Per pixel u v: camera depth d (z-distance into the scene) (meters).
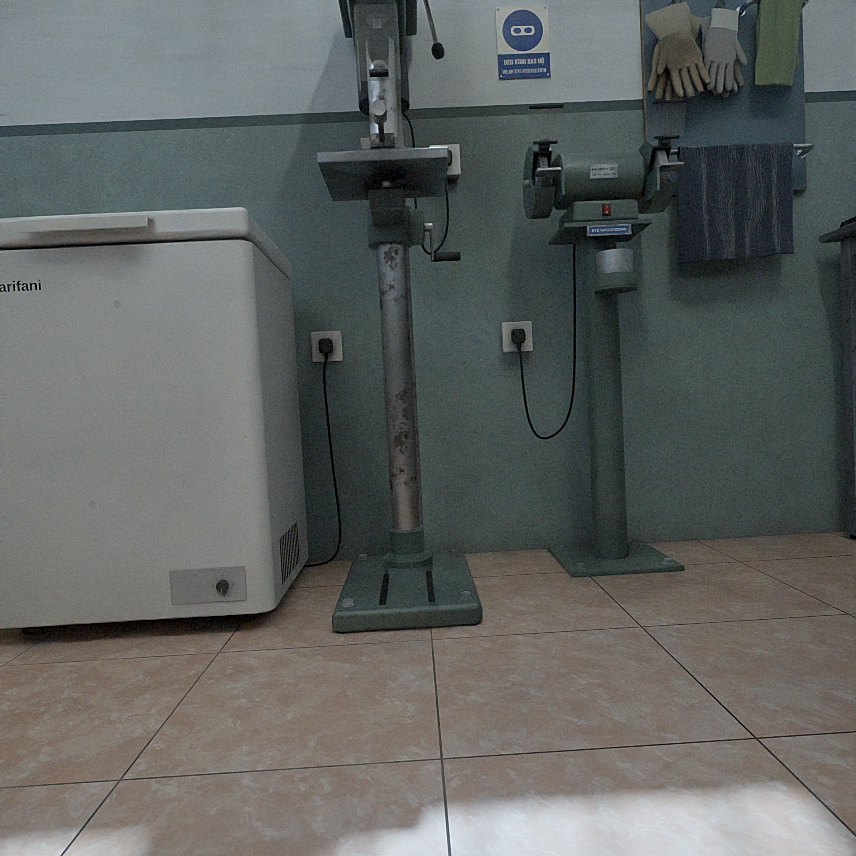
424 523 1.841
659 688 0.949
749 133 1.796
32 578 1.254
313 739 0.855
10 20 1.750
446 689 0.982
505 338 1.786
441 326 1.817
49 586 1.255
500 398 1.831
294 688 1.014
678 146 1.733
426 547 1.845
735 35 1.741
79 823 0.702
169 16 1.760
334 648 1.173
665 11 1.707
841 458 1.864
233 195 1.786
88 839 0.675
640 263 1.824
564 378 1.833
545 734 0.836
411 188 1.415
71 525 1.251
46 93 1.761
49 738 0.895
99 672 1.119
